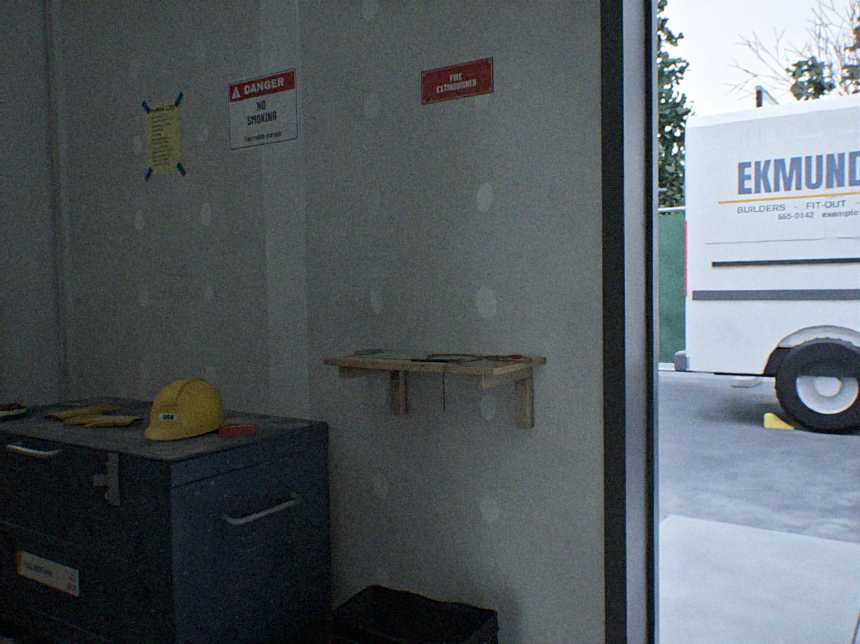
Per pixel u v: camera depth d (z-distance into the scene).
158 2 2.969
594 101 1.999
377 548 2.494
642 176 2.069
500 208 2.172
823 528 3.488
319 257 2.569
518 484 2.186
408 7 2.313
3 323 3.252
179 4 2.901
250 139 2.721
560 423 2.102
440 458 2.334
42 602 2.340
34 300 3.362
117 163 3.172
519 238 2.143
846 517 3.639
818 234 5.473
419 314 2.350
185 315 2.977
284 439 2.295
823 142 5.424
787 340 5.674
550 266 2.094
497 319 2.197
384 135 2.389
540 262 2.111
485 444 2.241
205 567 2.055
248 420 2.504
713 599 2.744
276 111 2.642
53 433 2.343
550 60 2.062
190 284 2.951
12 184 3.276
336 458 2.574
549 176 2.082
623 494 1.999
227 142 2.792
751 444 5.250
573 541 2.099
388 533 2.464
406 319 2.379
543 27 2.069
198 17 2.844
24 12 3.309
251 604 2.193
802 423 5.623
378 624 2.278
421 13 2.288
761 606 2.679
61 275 3.451
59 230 3.440
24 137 3.316
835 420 5.487
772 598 2.743
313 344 2.605
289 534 2.318
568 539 2.107
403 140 2.349
